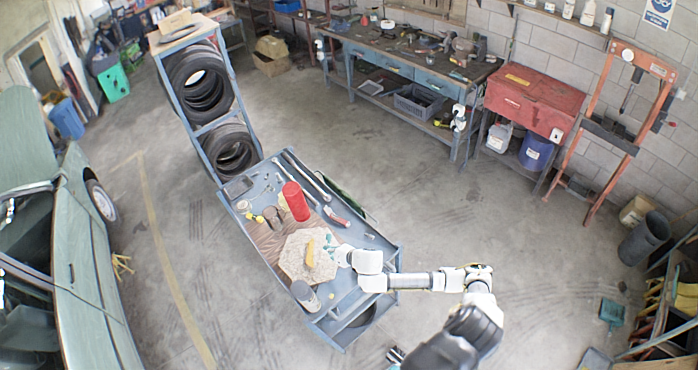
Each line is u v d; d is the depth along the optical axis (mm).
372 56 2772
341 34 2988
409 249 2071
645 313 1341
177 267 1853
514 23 2173
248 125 2213
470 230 2170
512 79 2122
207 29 1594
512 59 2423
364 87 3358
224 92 1991
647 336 1239
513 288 1772
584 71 1958
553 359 1330
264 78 4145
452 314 516
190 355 1334
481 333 456
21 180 956
